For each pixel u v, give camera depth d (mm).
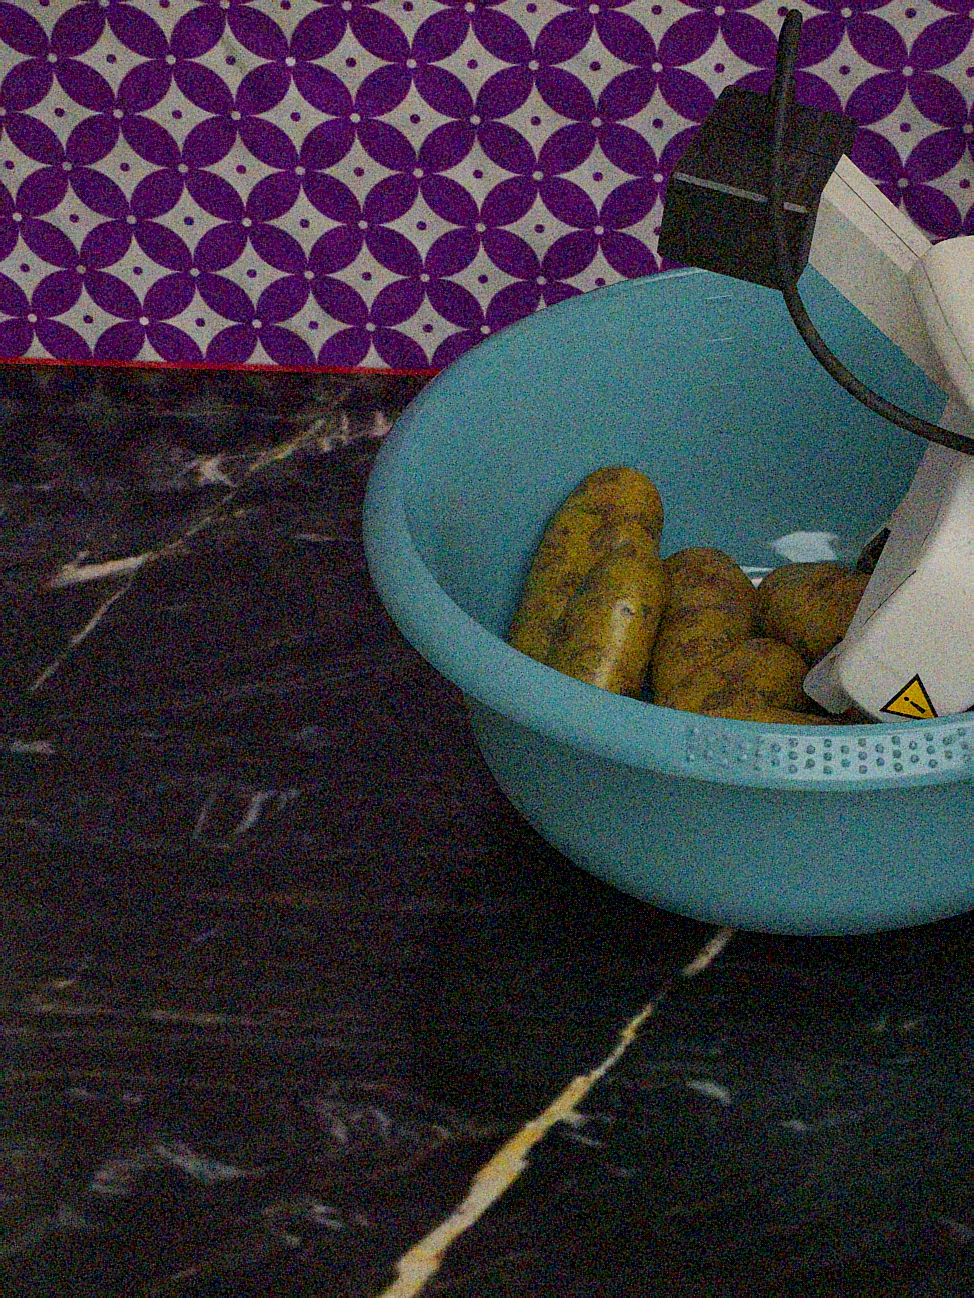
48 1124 1033
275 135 1337
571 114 1314
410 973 1084
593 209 1340
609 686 1116
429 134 1328
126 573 1287
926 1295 957
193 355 1411
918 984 1068
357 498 1324
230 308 1393
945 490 1024
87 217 1374
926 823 1012
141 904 1120
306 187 1351
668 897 1059
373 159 1338
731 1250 975
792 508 1242
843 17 1272
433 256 1364
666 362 1208
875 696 982
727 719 973
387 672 1225
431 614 1030
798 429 1228
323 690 1217
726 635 1128
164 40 1316
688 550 1183
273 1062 1052
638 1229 984
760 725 970
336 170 1344
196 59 1320
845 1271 966
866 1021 1055
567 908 1108
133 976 1089
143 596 1273
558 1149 1013
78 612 1266
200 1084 1045
